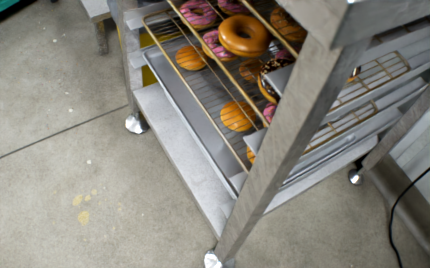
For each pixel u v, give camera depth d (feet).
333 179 3.811
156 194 3.498
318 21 0.671
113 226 3.270
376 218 3.602
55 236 3.142
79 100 4.015
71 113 3.905
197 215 3.427
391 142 3.112
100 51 4.372
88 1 4.018
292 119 1.200
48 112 3.878
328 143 2.112
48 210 3.269
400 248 3.435
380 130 2.798
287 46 1.346
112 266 3.066
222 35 1.840
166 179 3.599
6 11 4.770
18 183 3.375
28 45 4.420
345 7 0.596
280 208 3.560
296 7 0.709
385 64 3.217
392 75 1.998
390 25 0.744
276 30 1.381
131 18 2.626
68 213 3.281
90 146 3.705
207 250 3.249
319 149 2.103
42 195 3.343
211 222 2.722
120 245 3.180
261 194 1.660
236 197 2.318
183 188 3.566
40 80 4.117
